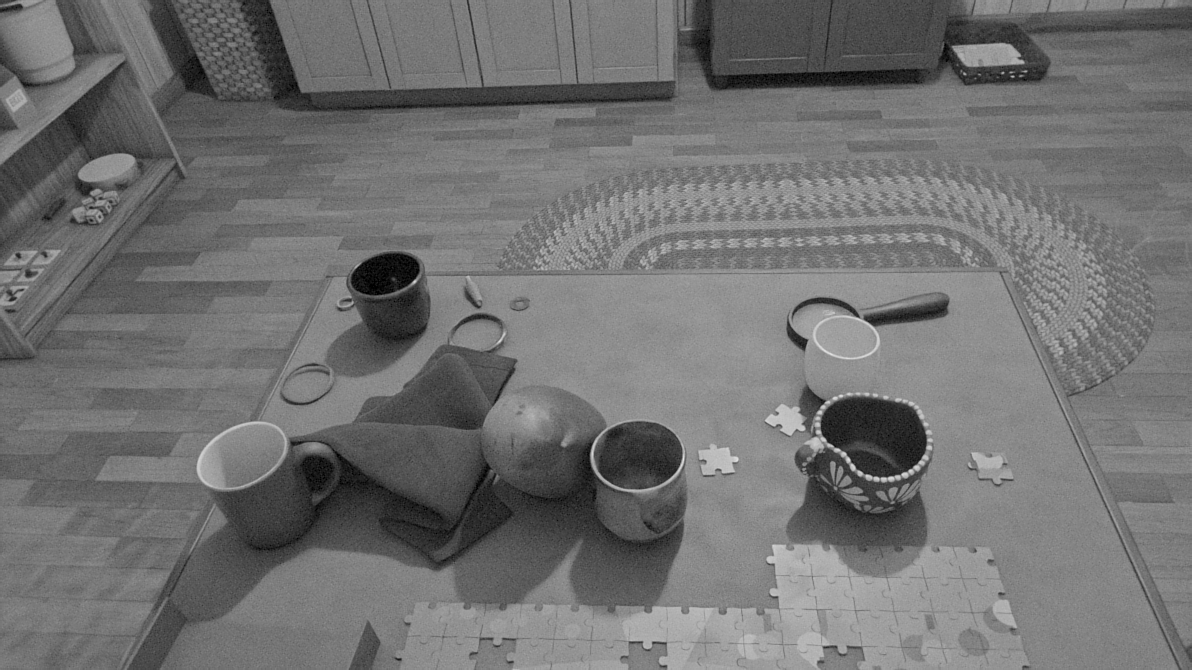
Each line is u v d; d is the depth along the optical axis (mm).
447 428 778
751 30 2750
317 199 2583
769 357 888
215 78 3100
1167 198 2271
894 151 2553
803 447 709
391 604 699
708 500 755
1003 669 620
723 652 645
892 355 877
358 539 750
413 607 695
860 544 710
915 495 743
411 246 2356
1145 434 1677
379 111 3009
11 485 1791
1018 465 760
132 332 2155
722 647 648
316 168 2729
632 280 1003
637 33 2701
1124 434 1681
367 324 929
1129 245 2131
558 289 1000
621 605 683
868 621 656
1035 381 835
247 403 1928
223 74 3082
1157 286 2007
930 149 2547
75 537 1675
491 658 657
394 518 741
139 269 2367
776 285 977
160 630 665
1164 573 1449
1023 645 634
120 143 2665
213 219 2539
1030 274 2068
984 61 2936
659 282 997
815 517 733
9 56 2216
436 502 718
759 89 2926
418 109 2998
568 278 1015
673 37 2705
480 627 675
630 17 2666
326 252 2364
